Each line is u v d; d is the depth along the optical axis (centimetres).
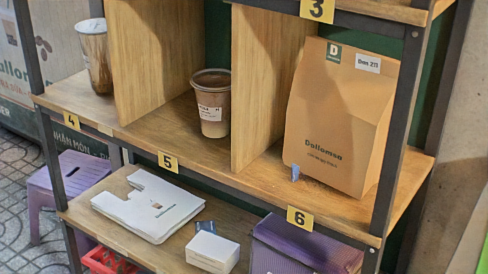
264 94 96.1
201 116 105.4
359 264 103.1
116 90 106.7
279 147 105.0
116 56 102.8
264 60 92.1
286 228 109.7
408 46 66.1
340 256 102.7
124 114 110.1
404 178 96.3
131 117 112.3
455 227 111.5
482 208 88.8
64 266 185.0
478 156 101.5
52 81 210.2
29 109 230.9
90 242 182.6
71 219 140.3
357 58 84.9
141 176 153.3
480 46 92.2
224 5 117.7
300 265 104.6
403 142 72.9
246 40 85.1
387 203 78.7
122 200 143.5
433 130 99.9
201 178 101.7
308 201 90.3
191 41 121.5
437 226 114.0
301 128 93.1
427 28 64.5
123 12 100.6
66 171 186.9
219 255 122.3
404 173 97.7
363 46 102.6
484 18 89.7
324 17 70.5
